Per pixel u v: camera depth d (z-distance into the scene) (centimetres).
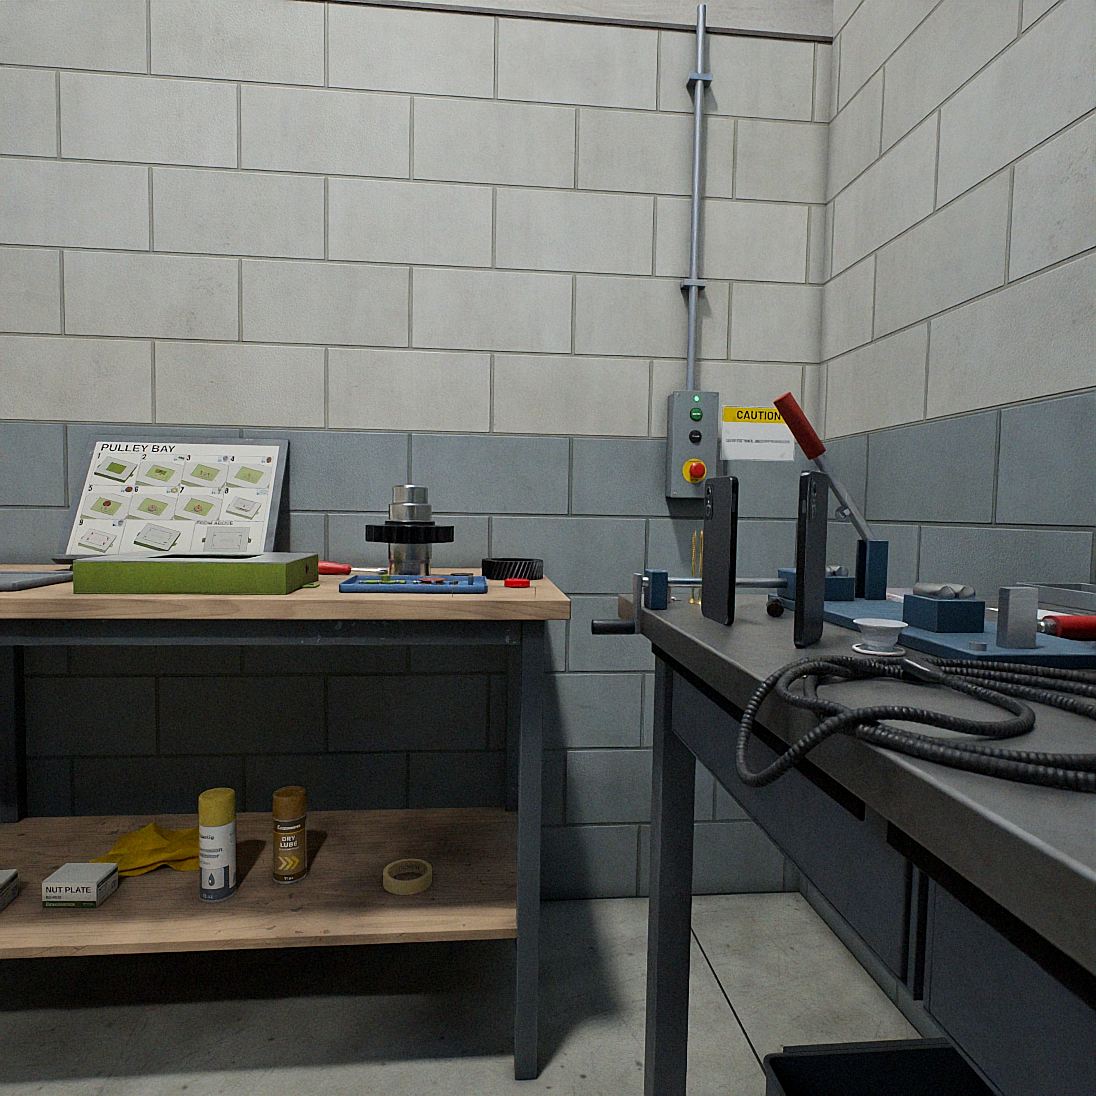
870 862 42.8
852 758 35.9
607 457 180.7
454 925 127.1
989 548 122.8
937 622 59.9
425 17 170.4
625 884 187.8
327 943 123.7
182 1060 130.7
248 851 152.9
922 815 30.3
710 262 180.3
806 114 180.4
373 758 179.6
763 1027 141.6
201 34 165.9
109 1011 143.0
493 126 173.3
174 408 170.2
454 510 177.9
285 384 172.3
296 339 171.9
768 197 180.7
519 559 160.5
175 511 161.7
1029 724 36.3
